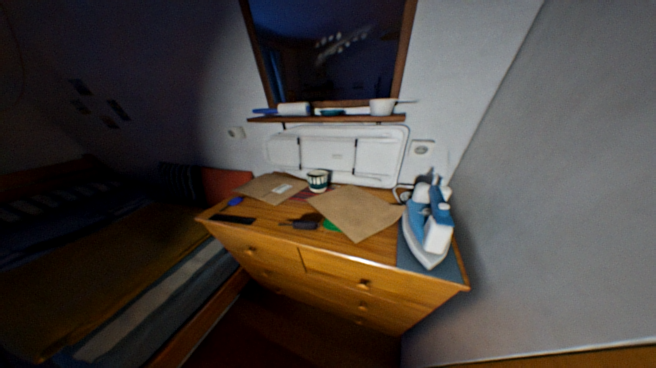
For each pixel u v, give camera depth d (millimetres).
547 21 313
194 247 735
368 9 414
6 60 1058
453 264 366
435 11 390
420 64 457
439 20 397
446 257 382
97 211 999
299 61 535
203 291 732
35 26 802
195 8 541
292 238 462
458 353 357
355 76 514
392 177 641
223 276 811
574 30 254
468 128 518
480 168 433
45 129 1397
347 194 647
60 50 853
